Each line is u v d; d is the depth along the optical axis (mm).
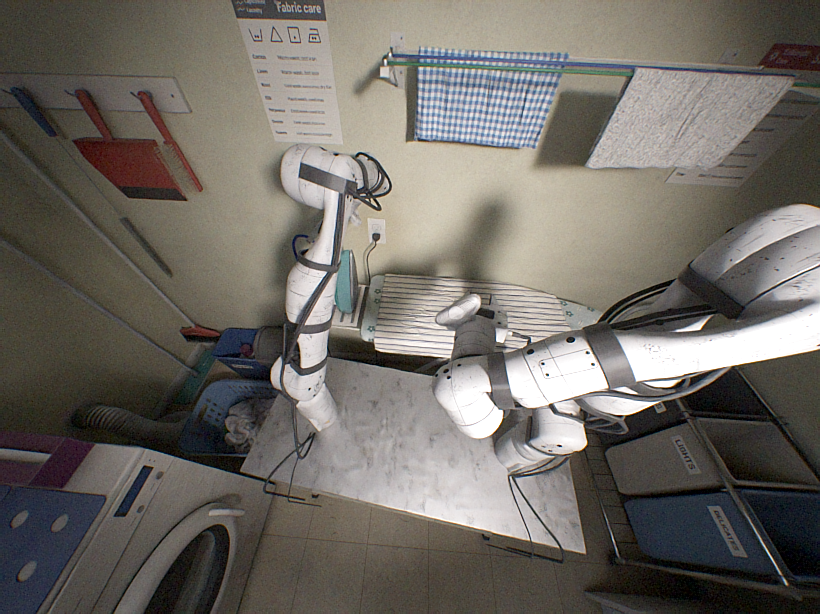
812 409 900
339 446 766
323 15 600
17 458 571
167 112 778
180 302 1530
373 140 801
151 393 1556
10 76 714
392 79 683
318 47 643
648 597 1147
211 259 1241
